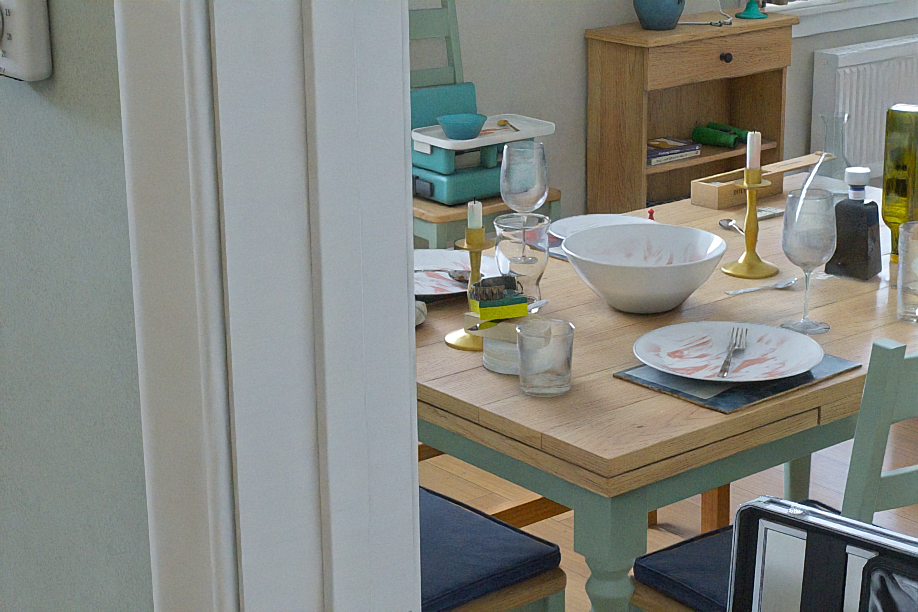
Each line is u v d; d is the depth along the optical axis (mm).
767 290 3093
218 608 1338
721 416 2534
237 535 1325
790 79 6305
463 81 5276
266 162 1267
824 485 4275
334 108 1276
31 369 1540
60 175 1431
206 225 1255
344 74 1275
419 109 5061
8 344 1566
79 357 1466
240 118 1246
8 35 1393
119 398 1427
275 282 1293
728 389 2622
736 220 3530
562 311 2998
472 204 2789
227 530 1321
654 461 2449
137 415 1409
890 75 6425
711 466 2645
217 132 1242
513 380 2686
